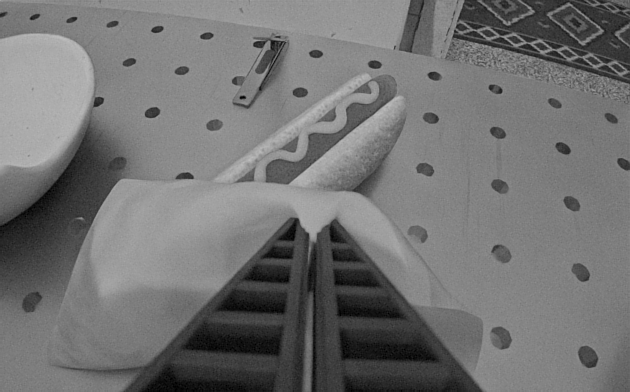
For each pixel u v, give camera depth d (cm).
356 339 5.4
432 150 26.2
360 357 5.5
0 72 26.4
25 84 26.9
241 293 6.2
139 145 26.1
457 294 20.6
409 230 23.4
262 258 7.3
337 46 32.6
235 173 19.3
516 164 25.7
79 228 23.5
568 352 18.8
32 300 20.5
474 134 27.2
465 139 26.9
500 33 156.9
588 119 28.5
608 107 29.5
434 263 21.6
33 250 21.5
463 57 146.8
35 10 36.5
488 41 153.0
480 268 21.4
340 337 5.4
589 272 21.3
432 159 25.8
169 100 28.6
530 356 18.7
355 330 5.3
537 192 24.5
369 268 7.0
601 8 177.0
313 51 32.4
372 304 6.2
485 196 24.2
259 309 6.3
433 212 23.5
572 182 25.0
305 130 20.2
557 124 28.0
